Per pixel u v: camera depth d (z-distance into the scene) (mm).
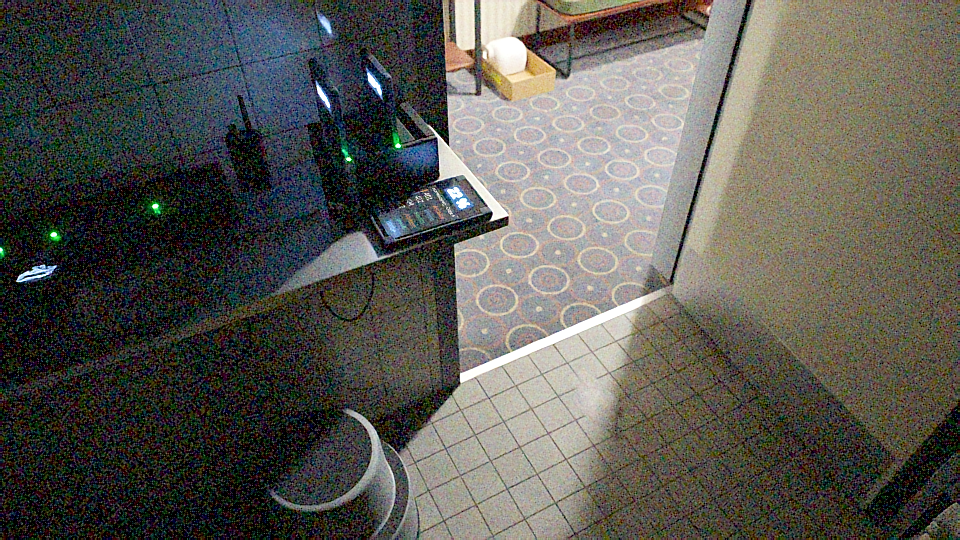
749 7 1737
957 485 1264
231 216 1143
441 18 1281
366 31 1232
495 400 2078
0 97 1018
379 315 1745
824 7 1472
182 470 1761
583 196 2834
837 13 1445
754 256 1922
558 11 3382
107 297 1026
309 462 1483
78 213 1086
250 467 1891
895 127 1391
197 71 1133
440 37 1306
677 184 2223
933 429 1511
